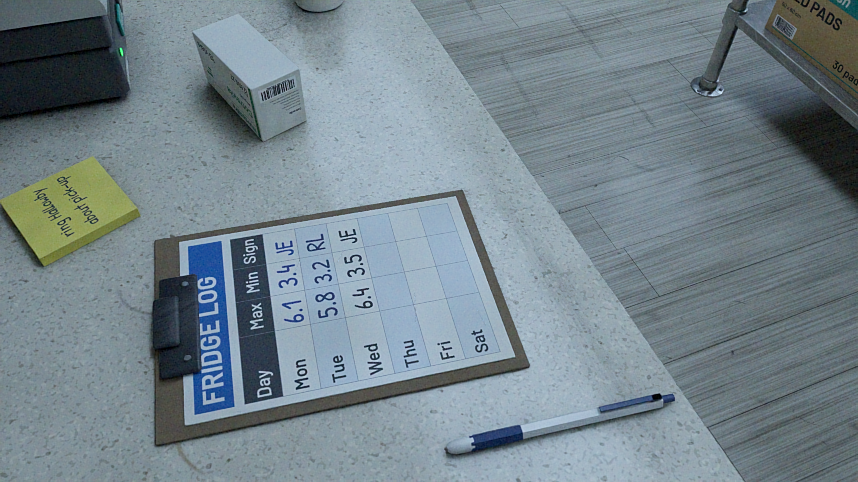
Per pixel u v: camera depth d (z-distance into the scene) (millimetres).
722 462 432
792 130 2023
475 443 428
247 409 444
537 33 2306
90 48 591
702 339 1568
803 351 1553
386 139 612
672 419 449
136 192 566
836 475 1375
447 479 422
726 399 1475
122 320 489
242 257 521
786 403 1472
